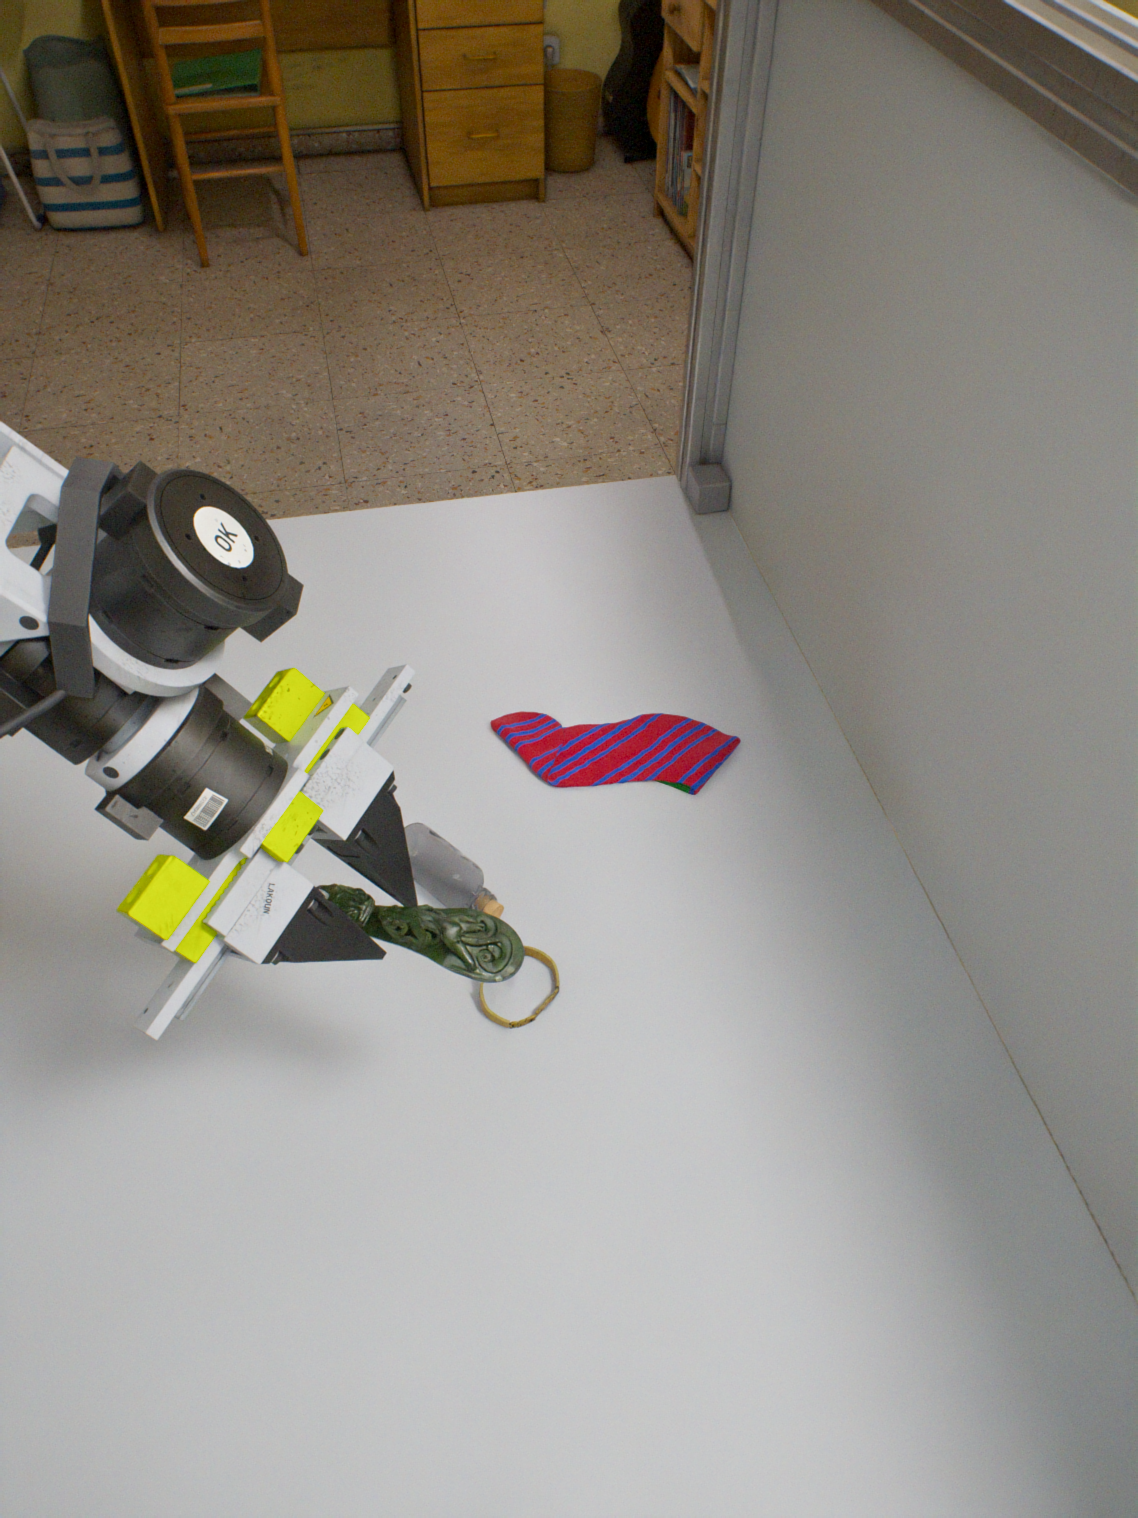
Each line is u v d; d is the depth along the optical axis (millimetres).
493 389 3100
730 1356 664
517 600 1131
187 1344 666
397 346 3260
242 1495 615
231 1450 630
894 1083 781
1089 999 691
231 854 490
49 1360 660
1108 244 577
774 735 1006
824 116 873
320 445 2906
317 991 827
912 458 813
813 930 866
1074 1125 728
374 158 4230
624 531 1210
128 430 2948
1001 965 791
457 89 3648
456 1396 649
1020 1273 697
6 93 3917
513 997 825
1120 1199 689
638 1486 619
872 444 872
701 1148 749
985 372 704
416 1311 679
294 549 1185
